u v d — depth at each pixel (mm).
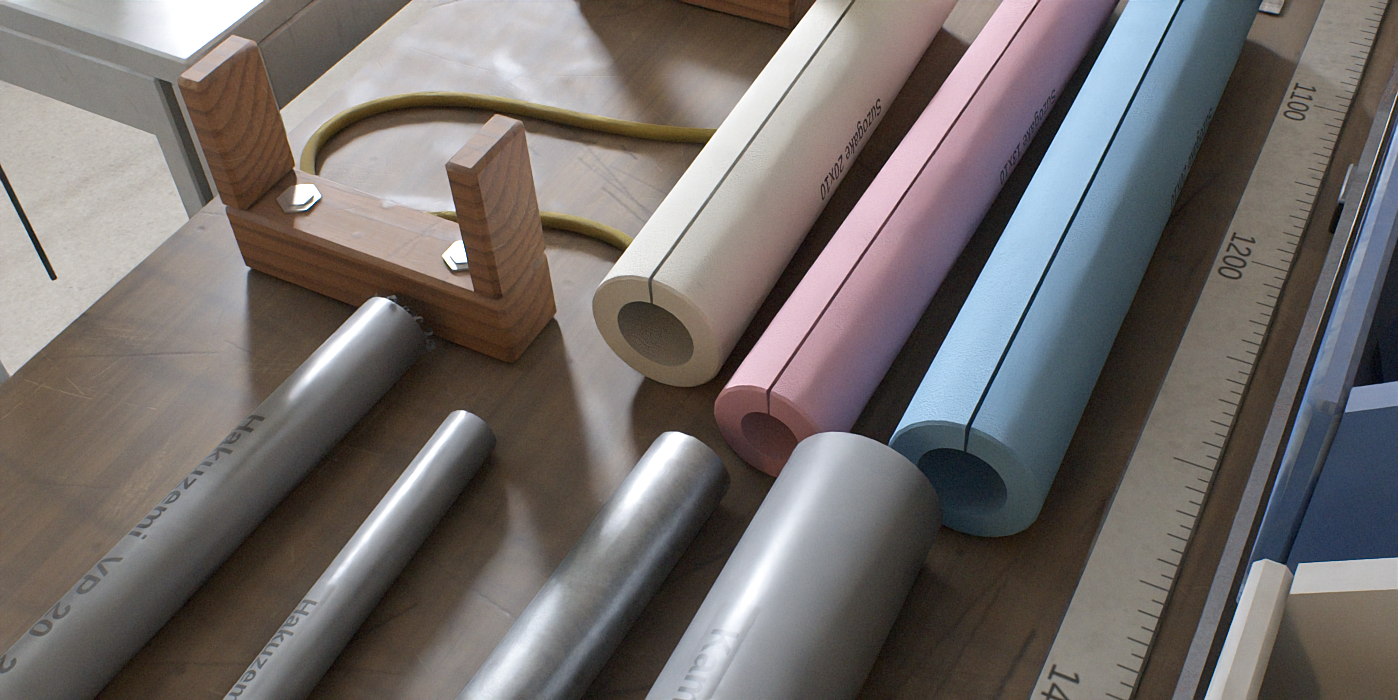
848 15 558
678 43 634
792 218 500
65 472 478
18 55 670
